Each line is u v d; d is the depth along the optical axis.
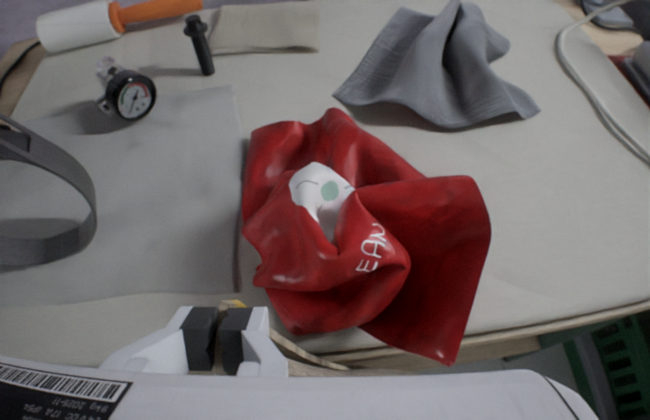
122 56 0.435
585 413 0.067
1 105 0.433
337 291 0.243
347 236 0.195
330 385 0.080
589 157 0.332
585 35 0.455
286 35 0.433
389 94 0.346
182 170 0.329
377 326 0.235
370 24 0.459
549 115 0.364
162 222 0.298
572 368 0.947
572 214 0.297
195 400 0.075
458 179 0.201
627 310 0.272
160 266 0.276
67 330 0.249
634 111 0.370
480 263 0.196
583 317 0.272
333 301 0.235
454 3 0.400
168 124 0.362
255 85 0.394
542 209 0.300
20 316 0.253
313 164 0.238
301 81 0.396
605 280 0.263
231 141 0.347
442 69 0.378
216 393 0.077
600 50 0.436
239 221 0.299
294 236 0.235
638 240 0.281
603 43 0.489
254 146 0.325
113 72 0.329
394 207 0.213
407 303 0.236
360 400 0.075
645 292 0.257
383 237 0.199
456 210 0.205
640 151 0.330
